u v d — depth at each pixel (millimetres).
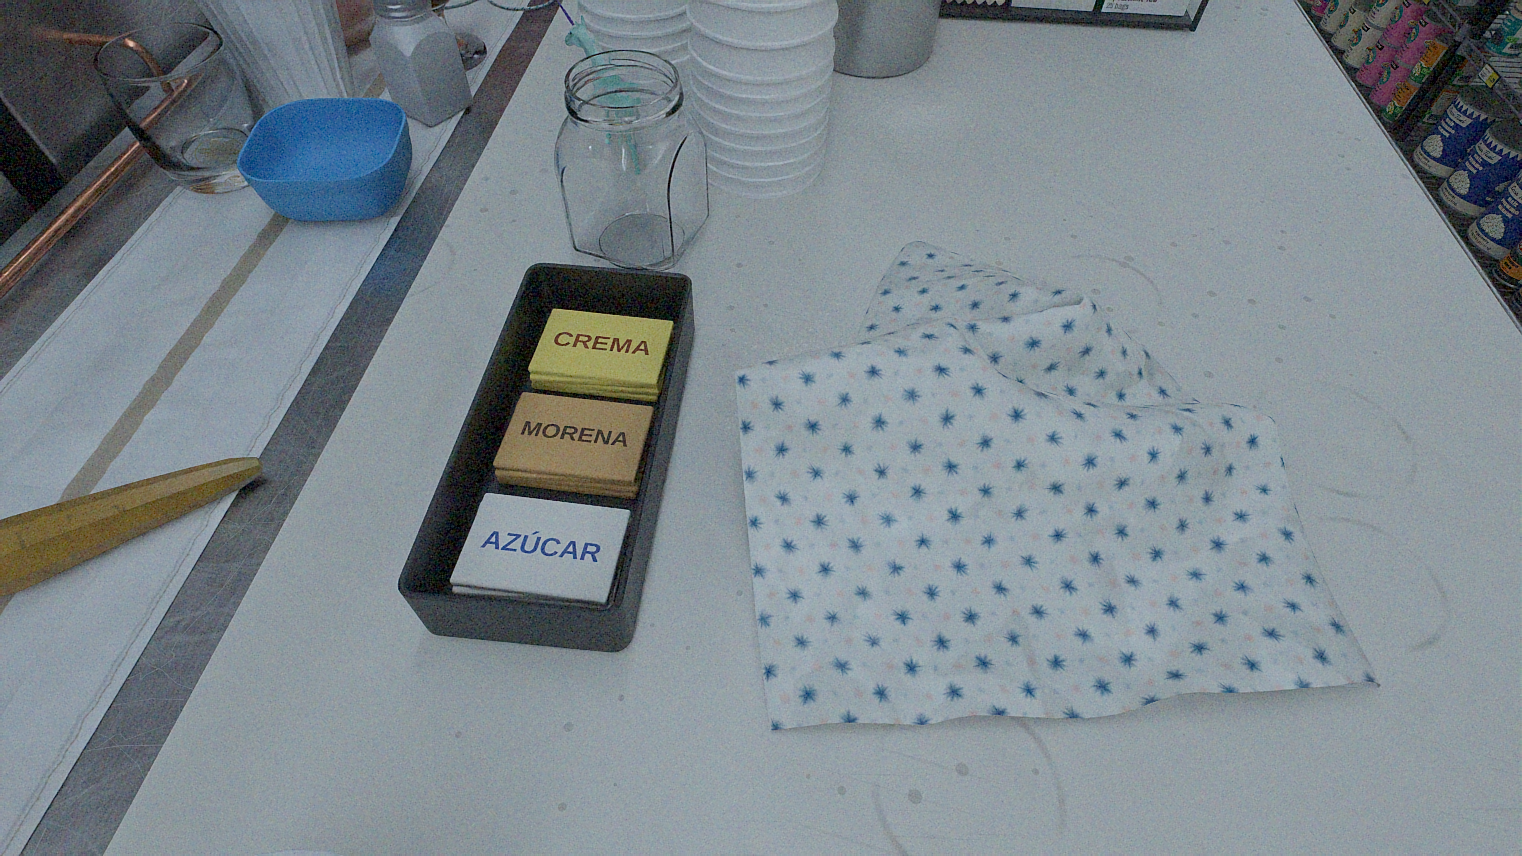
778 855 294
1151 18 683
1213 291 485
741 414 365
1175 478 367
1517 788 313
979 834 299
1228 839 300
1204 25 693
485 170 549
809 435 366
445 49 604
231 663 335
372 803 302
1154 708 329
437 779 308
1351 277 495
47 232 525
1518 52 1950
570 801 304
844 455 369
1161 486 367
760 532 367
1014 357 395
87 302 503
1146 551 366
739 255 499
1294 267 500
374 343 486
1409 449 414
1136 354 426
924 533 366
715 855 293
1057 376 406
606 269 430
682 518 381
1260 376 443
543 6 754
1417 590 364
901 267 490
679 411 421
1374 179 558
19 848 316
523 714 323
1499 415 428
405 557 366
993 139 582
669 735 319
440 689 329
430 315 462
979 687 326
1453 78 2205
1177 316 471
